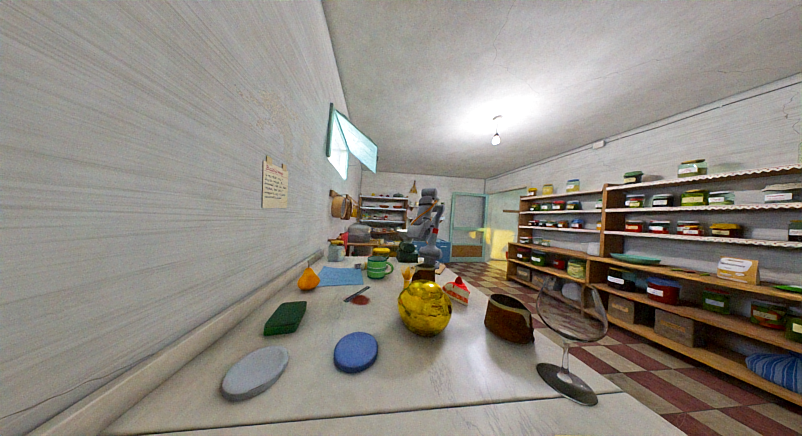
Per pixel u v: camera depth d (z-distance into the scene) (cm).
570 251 186.3
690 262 125.7
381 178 343.3
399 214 347.1
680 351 107.1
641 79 105.8
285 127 53.6
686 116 132.1
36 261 15.3
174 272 26.2
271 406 21.8
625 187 145.3
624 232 144.2
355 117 160.0
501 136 183.4
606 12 73.5
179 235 26.5
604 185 159.6
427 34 85.4
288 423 20.2
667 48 87.0
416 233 64.2
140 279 22.3
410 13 77.0
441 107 140.4
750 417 77.4
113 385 19.6
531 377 27.6
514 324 35.0
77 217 17.2
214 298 33.4
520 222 248.3
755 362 91.1
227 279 36.2
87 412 17.5
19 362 14.9
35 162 14.9
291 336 34.4
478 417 21.6
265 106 43.6
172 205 25.2
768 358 88.8
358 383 25.3
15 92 13.8
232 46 33.0
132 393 20.9
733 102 114.5
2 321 14.0
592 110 136.0
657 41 84.0
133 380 20.9
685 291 126.7
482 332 38.2
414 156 253.7
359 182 313.4
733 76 101.0
